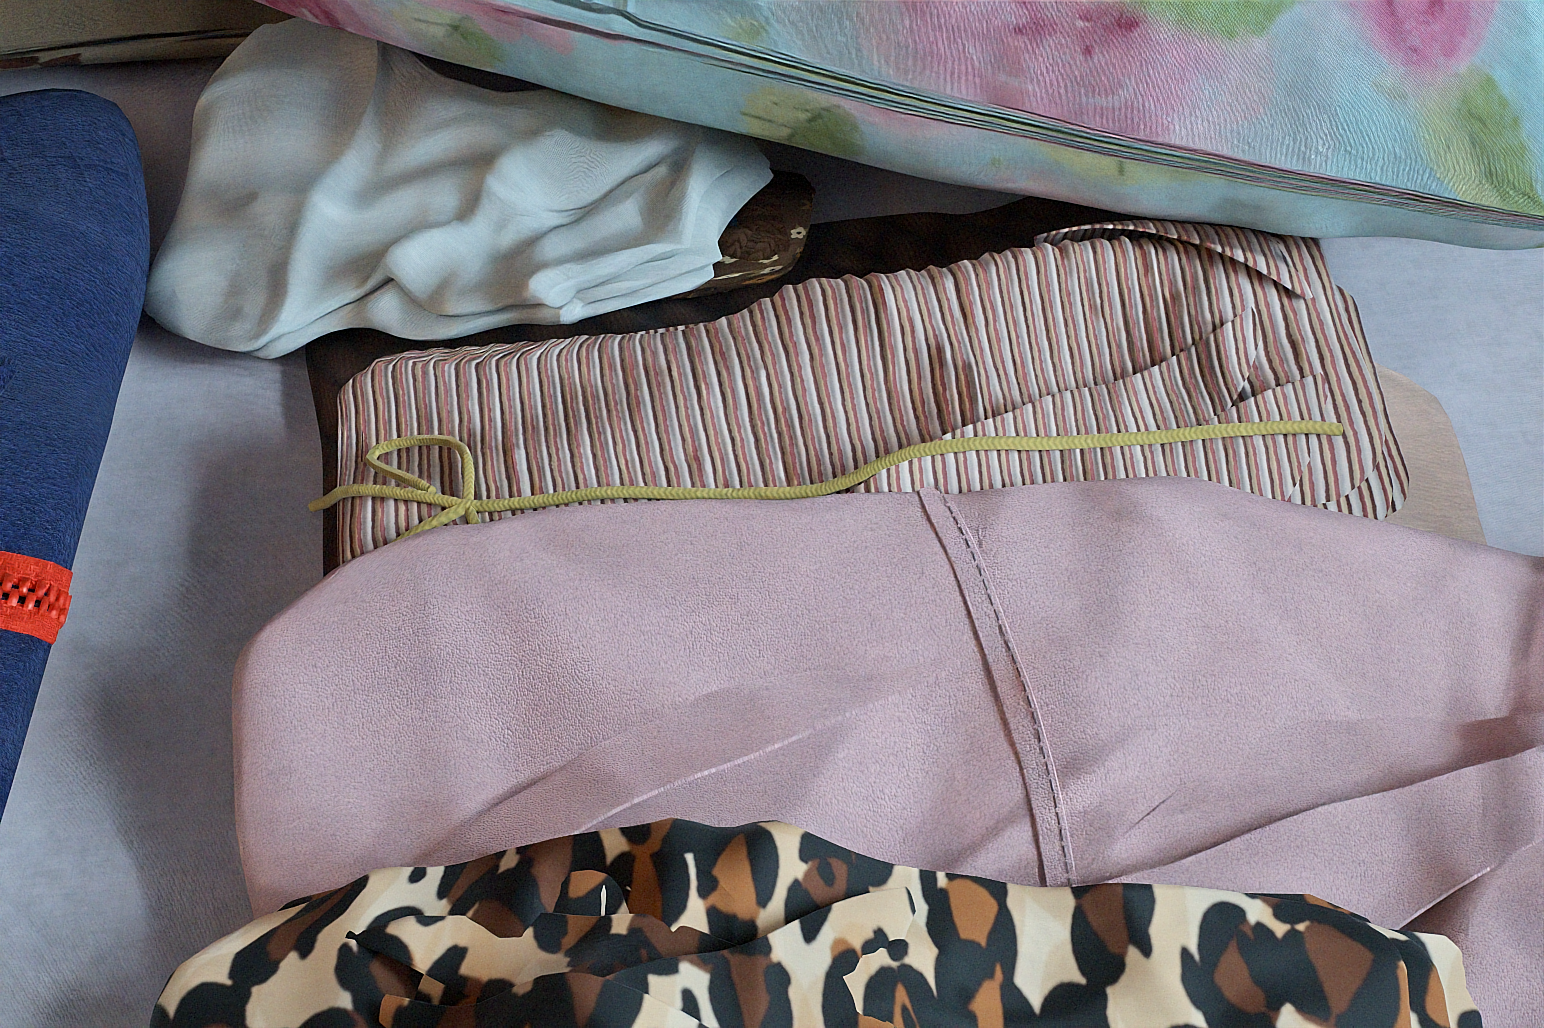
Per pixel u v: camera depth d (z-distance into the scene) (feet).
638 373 2.088
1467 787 1.784
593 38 2.151
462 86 2.461
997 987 1.645
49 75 2.793
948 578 1.870
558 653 1.855
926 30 2.006
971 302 2.093
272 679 1.852
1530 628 1.944
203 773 2.013
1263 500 1.929
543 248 2.202
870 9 2.016
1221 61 1.944
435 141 2.401
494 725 1.854
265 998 1.677
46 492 1.989
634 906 1.663
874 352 2.079
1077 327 2.094
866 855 1.817
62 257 2.283
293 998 1.675
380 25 2.276
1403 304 2.385
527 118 2.394
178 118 2.724
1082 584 1.863
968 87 2.034
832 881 1.648
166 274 2.423
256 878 1.818
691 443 2.029
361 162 2.410
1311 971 1.650
